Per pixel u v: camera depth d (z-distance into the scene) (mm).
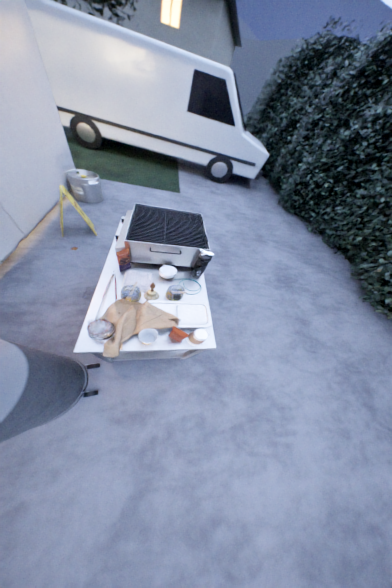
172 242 996
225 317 1802
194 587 784
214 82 3082
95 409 1108
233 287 2120
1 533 770
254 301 2041
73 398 1029
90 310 839
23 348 653
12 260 1692
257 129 5793
